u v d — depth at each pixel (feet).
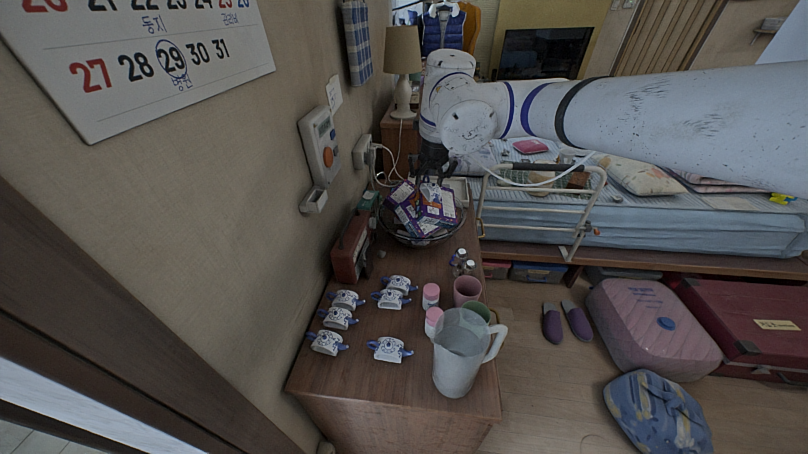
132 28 0.856
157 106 0.945
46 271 0.691
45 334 0.698
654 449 3.262
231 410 1.392
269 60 1.543
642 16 11.634
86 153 0.774
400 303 2.291
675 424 3.161
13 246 0.635
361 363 1.985
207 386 1.227
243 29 1.329
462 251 2.350
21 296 0.652
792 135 0.546
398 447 2.646
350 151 3.150
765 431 3.553
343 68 2.766
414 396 1.808
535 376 4.139
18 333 0.641
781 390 3.907
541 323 4.809
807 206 4.287
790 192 0.598
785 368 3.726
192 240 1.132
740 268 4.507
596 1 11.002
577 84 1.160
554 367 4.232
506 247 5.054
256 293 1.575
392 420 2.107
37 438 3.743
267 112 1.577
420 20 10.224
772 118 0.573
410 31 3.122
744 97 0.624
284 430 1.999
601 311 4.575
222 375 1.347
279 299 1.823
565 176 5.219
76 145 0.752
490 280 5.581
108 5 0.793
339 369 1.958
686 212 4.350
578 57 11.555
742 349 3.652
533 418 3.728
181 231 1.080
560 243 5.006
